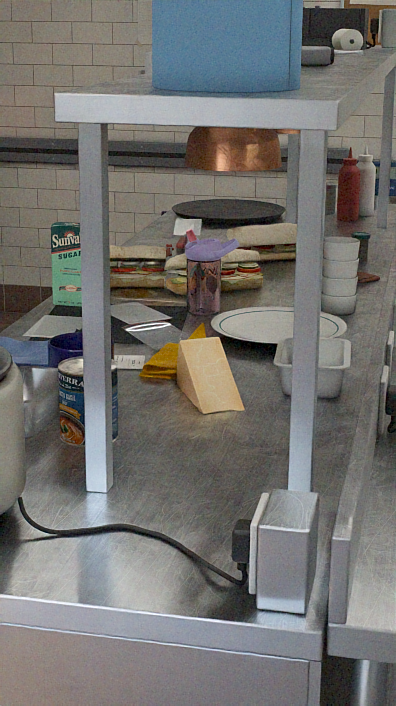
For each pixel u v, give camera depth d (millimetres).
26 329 2250
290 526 1177
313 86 1485
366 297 2522
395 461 1608
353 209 3406
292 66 1397
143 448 1648
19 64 5447
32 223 5663
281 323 2286
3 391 1332
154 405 1827
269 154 1552
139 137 5423
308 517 1198
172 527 1399
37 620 1234
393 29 2967
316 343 1376
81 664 1239
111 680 1236
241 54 1351
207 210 3557
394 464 1598
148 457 1615
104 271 1410
